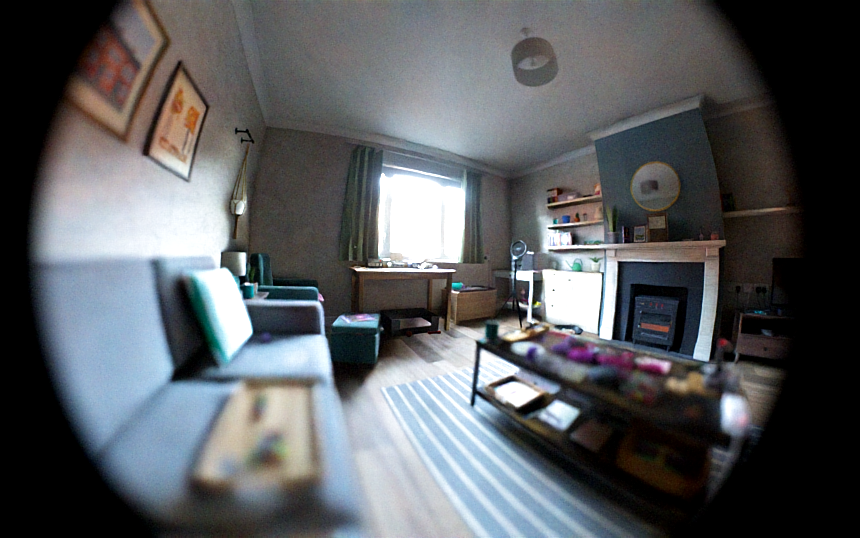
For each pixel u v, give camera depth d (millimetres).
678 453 349
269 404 492
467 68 1581
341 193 2683
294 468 305
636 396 460
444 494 565
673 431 303
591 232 2601
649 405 411
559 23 964
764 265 736
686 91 1026
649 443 454
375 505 506
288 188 2394
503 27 1112
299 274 2448
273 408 480
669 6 490
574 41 1072
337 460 366
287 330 1117
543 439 694
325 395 610
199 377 527
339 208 2672
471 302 3004
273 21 982
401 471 678
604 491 428
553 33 1061
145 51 333
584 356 791
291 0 856
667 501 226
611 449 524
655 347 1516
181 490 160
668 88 1107
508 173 3919
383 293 2906
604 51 1060
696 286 1212
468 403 1178
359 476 632
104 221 369
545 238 3319
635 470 373
